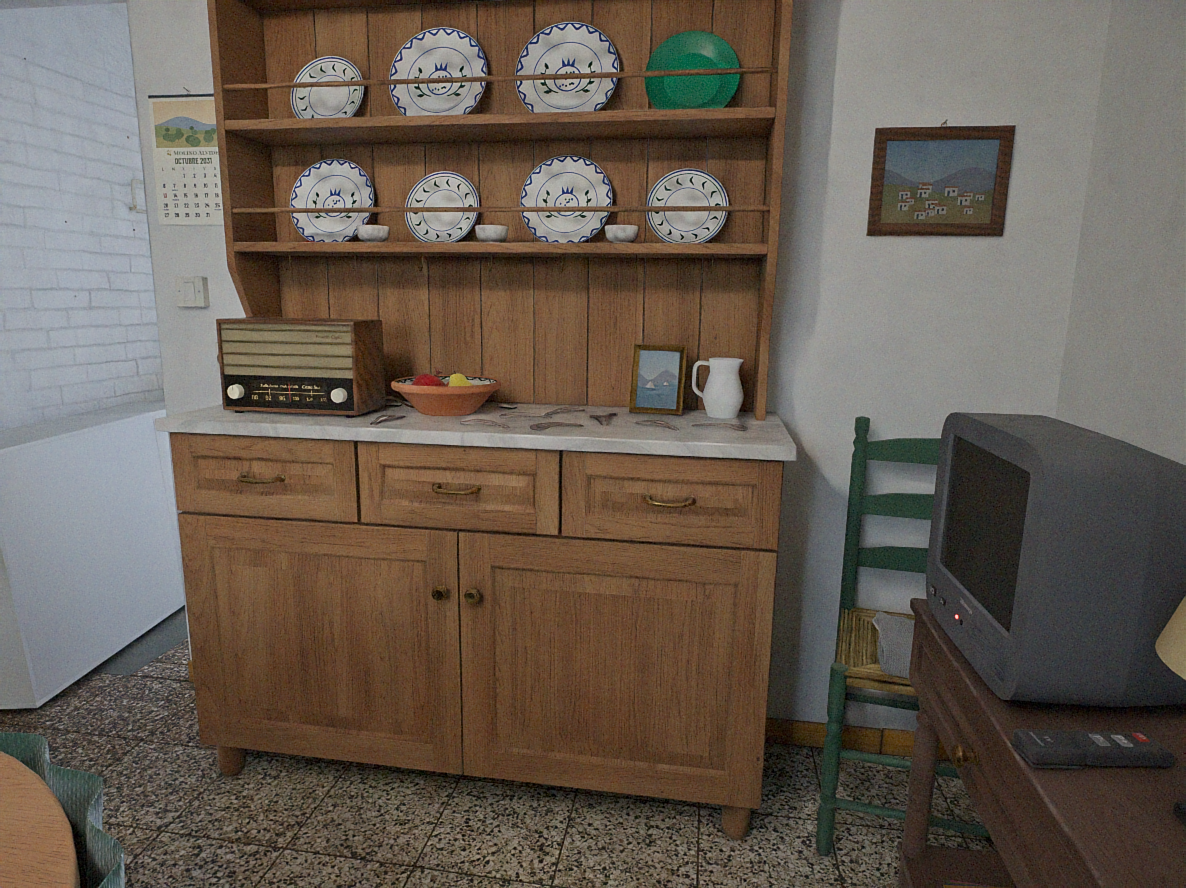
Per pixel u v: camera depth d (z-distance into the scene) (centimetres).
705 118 161.8
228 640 179.7
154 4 197.1
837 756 160.8
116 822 173.4
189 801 181.0
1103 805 83.0
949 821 157.3
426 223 192.0
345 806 180.1
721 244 166.2
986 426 111.5
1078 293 172.3
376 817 176.5
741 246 165.6
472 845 168.0
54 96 271.7
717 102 173.9
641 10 177.2
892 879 159.8
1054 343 178.1
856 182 178.1
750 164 179.9
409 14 185.9
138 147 313.6
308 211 180.6
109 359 302.7
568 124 168.8
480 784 189.0
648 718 165.5
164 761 196.2
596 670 165.3
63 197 277.8
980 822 177.7
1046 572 94.9
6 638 212.0
